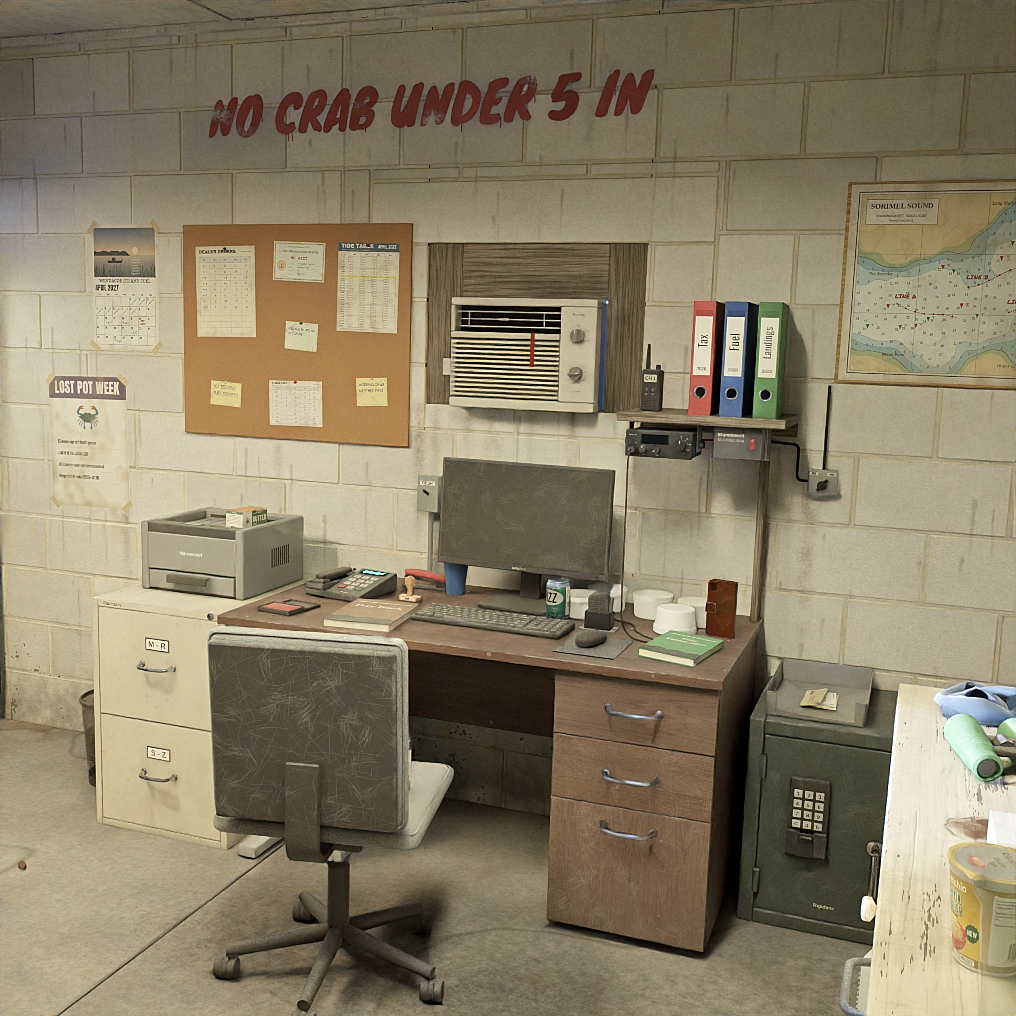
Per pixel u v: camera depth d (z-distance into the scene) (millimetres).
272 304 3755
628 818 2828
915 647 3193
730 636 3065
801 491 3249
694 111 3220
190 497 3981
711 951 2870
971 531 3104
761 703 3070
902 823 1482
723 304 3127
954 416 3081
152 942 2839
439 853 3371
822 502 3233
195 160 3804
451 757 3754
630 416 3079
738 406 2989
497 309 3463
